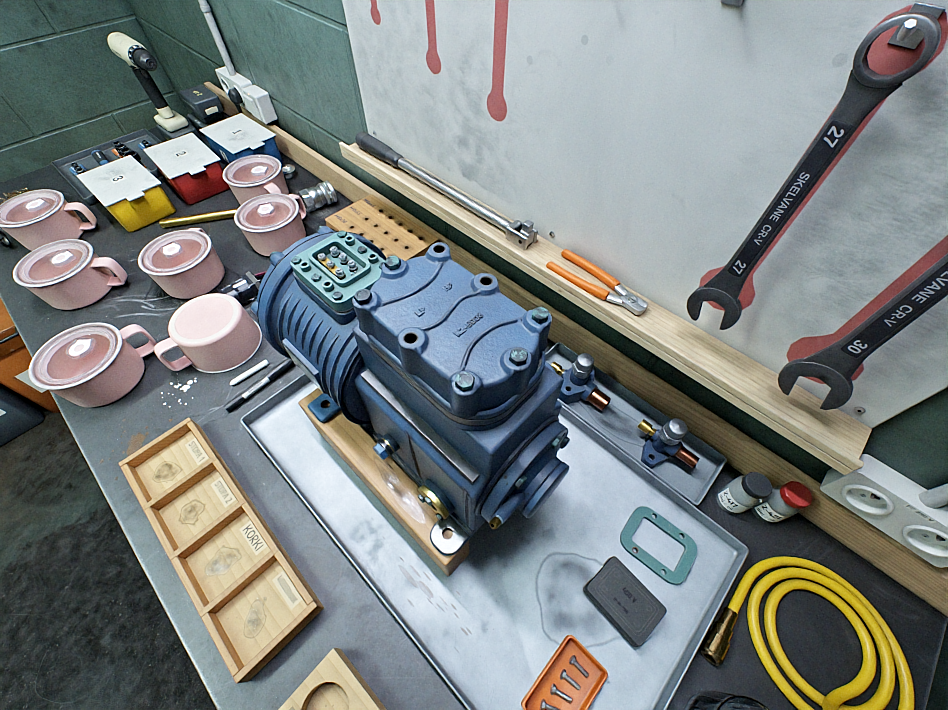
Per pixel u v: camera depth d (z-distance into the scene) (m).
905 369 0.432
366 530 0.624
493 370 0.318
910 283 0.357
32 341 0.829
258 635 0.541
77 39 1.426
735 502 0.611
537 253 0.666
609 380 0.761
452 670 0.528
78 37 1.425
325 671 0.503
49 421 1.667
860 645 0.548
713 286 0.477
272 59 0.999
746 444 0.635
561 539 0.618
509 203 0.697
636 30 0.420
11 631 1.265
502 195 0.698
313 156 1.096
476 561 0.601
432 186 0.752
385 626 0.558
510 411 0.349
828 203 0.394
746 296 0.504
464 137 0.679
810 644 0.548
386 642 0.547
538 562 0.600
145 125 1.689
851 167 0.367
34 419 1.636
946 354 0.400
